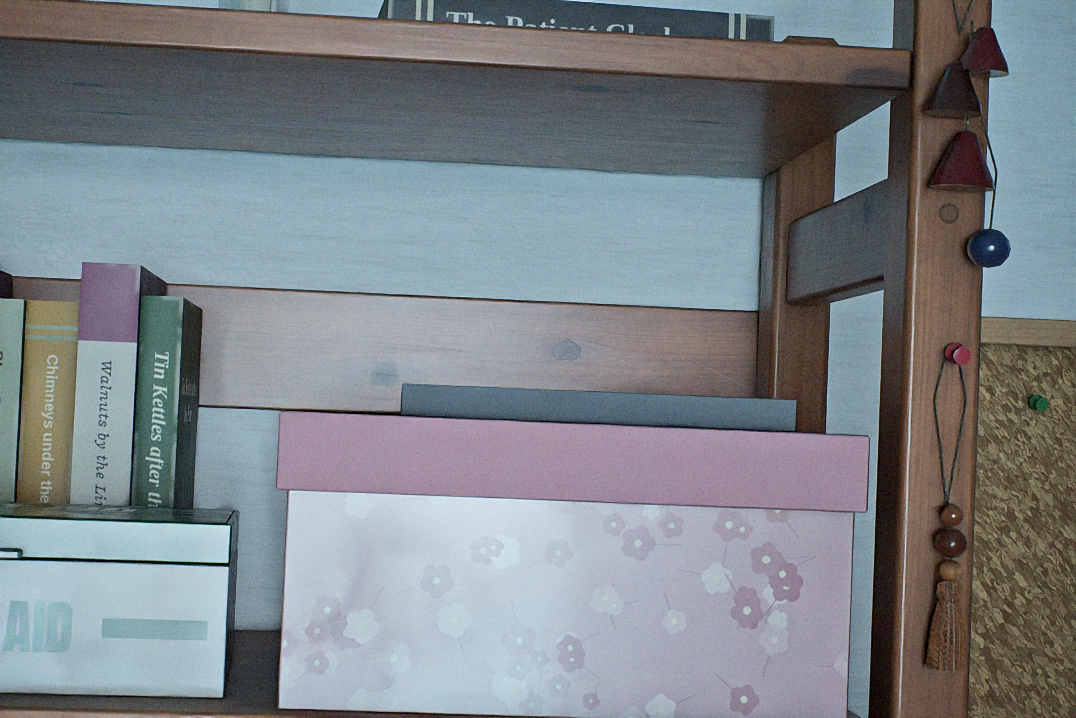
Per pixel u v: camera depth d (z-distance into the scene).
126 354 0.991
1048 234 1.190
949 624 0.820
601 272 1.165
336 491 0.825
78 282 1.125
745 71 0.837
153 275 1.055
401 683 0.828
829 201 1.121
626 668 0.835
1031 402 1.169
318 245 1.151
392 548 0.830
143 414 0.995
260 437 1.144
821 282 1.028
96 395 0.989
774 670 0.840
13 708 0.804
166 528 0.848
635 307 1.153
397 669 0.828
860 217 0.952
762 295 1.146
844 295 1.018
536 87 0.875
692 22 0.916
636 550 0.837
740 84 0.846
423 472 0.827
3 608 0.838
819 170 1.120
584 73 0.836
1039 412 1.177
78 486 0.987
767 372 1.122
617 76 0.839
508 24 0.902
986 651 1.170
